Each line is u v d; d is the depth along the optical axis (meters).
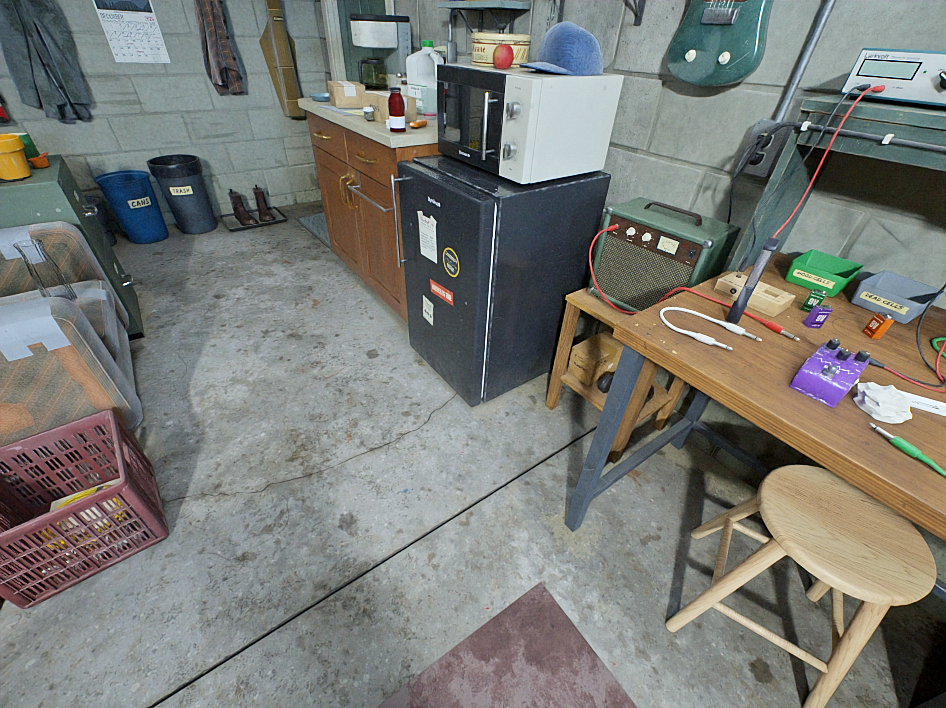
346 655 1.008
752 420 0.660
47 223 1.498
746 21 0.952
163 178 2.663
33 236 1.442
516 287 1.386
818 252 0.998
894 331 0.822
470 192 1.180
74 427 1.198
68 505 0.990
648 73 1.244
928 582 0.746
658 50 1.196
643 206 1.214
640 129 1.317
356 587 1.130
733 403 0.676
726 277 0.916
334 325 2.102
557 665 1.004
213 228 2.985
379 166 1.627
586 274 1.586
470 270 1.280
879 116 0.711
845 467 0.575
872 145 0.732
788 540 0.802
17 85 2.233
